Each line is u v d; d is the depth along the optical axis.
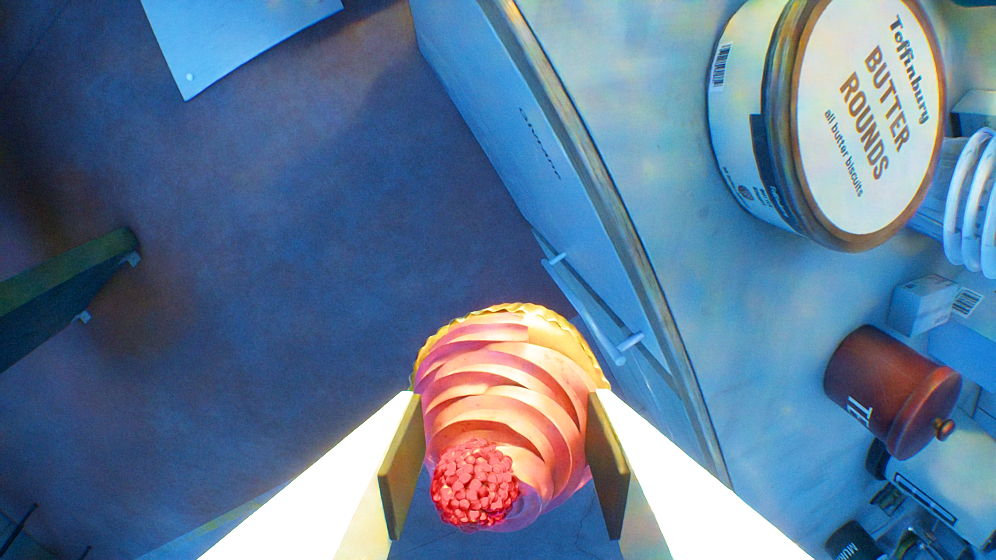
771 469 0.418
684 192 0.268
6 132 0.802
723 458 0.393
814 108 0.179
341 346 1.267
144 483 1.412
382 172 1.077
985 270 0.213
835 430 0.414
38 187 0.898
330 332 1.244
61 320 0.935
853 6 0.156
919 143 0.194
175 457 1.371
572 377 0.102
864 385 0.312
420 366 0.120
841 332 0.346
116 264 0.999
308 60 0.930
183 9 0.799
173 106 0.909
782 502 0.458
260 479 1.456
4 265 0.961
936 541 0.671
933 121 0.189
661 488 0.059
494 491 0.077
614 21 0.218
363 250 1.156
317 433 1.392
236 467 1.420
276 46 0.900
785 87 0.173
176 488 1.438
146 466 1.376
